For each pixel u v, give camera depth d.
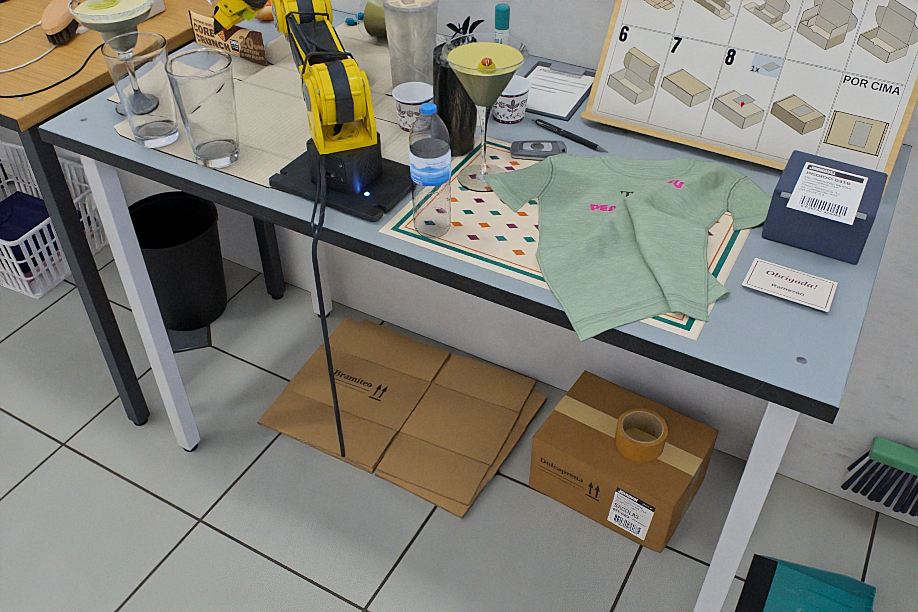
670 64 1.231
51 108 1.371
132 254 1.479
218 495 1.744
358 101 1.070
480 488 1.737
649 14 1.235
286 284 2.258
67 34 1.527
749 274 1.012
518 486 1.760
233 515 1.707
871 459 1.552
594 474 1.608
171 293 2.023
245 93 1.372
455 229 1.091
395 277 2.027
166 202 2.102
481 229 1.091
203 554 1.639
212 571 1.611
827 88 1.146
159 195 2.089
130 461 1.811
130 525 1.689
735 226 1.091
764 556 1.623
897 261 1.373
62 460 1.812
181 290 2.021
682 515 1.676
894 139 1.119
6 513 1.709
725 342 0.932
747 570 1.608
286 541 1.661
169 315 2.080
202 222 2.130
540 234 1.080
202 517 1.705
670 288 0.976
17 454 1.825
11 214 2.391
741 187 1.160
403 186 1.146
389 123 1.295
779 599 1.556
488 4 1.472
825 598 1.557
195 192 1.193
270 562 1.626
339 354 2.022
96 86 1.437
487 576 1.602
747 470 1.022
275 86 1.390
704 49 1.208
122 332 2.118
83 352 2.064
